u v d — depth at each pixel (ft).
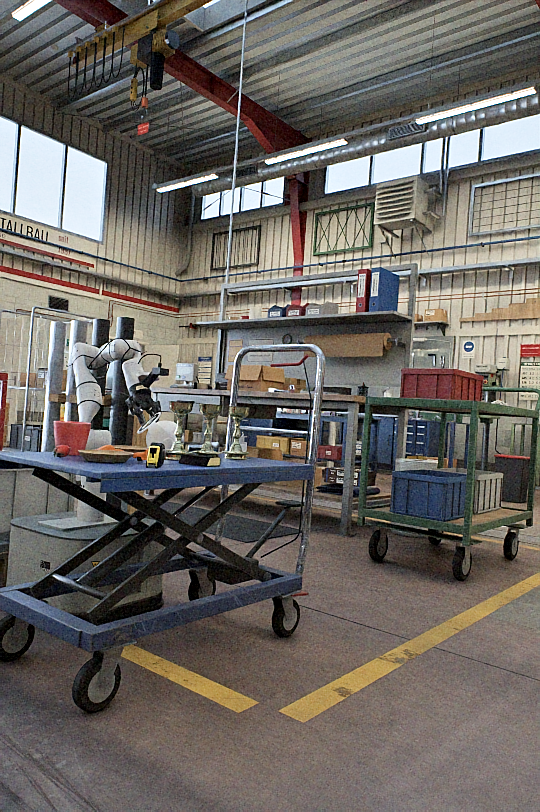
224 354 18.681
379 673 5.963
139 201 42.627
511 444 28.138
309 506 6.999
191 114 37.821
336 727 4.871
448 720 5.123
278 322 16.555
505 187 30.977
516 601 8.847
